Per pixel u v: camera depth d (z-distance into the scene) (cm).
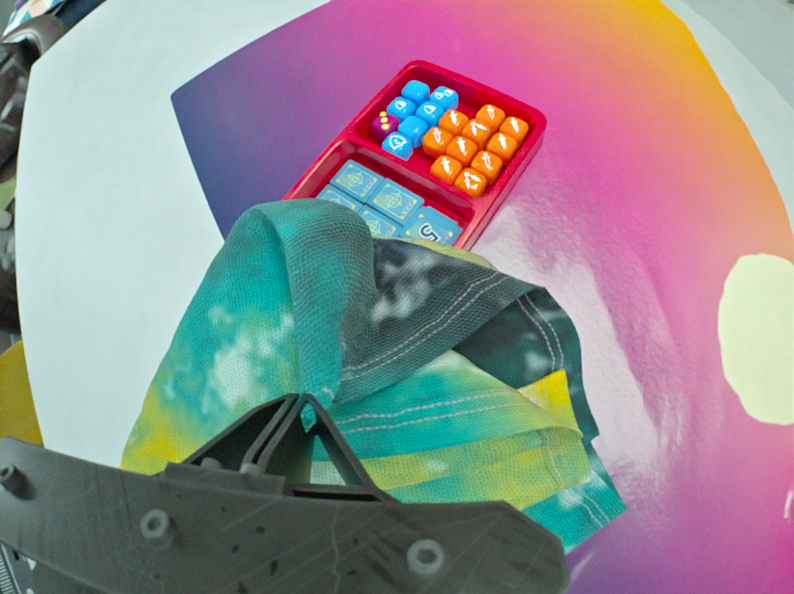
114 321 23.7
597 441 17.8
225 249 18.1
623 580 15.4
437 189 20.9
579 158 22.1
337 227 14.9
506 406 13.6
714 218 19.8
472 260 19.3
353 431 13.0
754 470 15.5
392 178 23.0
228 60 29.2
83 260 25.8
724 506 15.4
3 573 45.4
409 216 21.8
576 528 16.1
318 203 16.4
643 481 16.8
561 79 23.9
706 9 24.9
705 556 14.8
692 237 19.8
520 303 18.4
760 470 15.4
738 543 14.5
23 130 34.5
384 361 14.5
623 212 20.8
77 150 30.0
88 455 21.3
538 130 20.5
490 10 26.8
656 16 25.0
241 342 17.0
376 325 16.4
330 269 13.5
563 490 17.2
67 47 39.0
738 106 21.7
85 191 28.0
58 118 32.9
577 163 22.0
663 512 16.1
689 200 20.4
